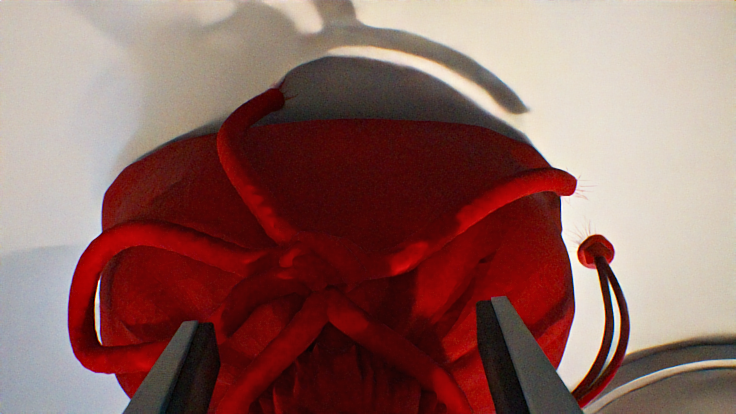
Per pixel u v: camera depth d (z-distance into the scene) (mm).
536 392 76
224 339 105
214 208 121
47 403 182
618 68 155
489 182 119
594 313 180
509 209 126
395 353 101
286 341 101
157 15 146
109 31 147
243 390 101
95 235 165
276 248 106
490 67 154
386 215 118
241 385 101
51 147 156
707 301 180
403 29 150
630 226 171
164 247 112
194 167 134
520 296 117
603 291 136
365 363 103
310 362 104
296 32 149
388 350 101
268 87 153
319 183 123
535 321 120
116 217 143
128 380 120
